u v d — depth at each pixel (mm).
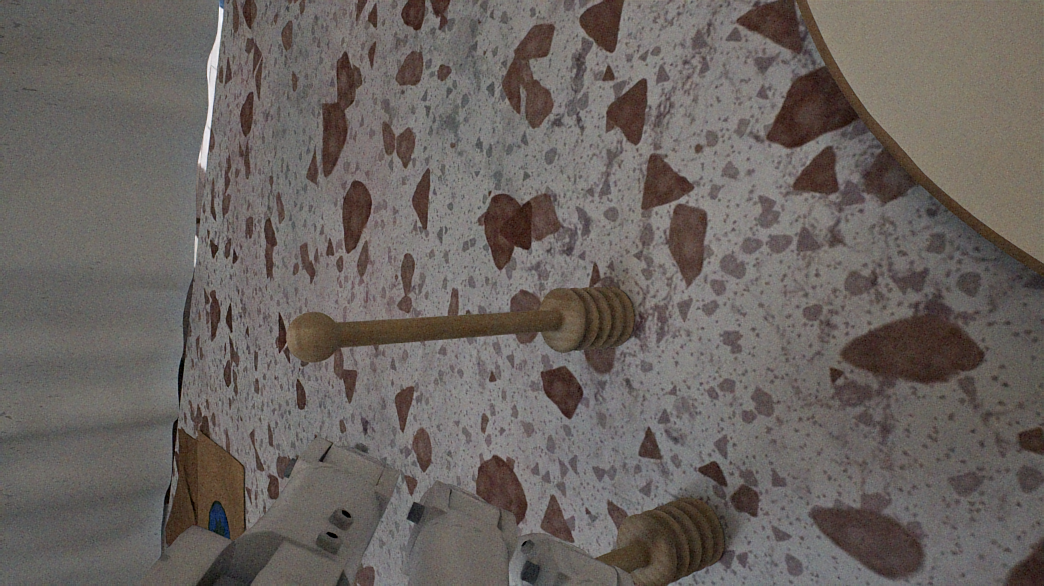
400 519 344
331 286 402
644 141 212
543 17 247
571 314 203
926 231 150
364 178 363
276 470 487
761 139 180
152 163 608
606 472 229
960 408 146
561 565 97
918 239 151
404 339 173
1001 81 124
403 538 342
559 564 97
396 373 342
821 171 168
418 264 322
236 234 544
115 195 596
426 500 110
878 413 159
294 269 447
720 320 192
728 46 187
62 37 524
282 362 470
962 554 146
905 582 156
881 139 136
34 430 644
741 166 185
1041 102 119
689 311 200
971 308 144
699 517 191
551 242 247
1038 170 118
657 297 210
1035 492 136
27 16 501
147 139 590
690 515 192
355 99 369
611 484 228
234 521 569
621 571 106
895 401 156
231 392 568
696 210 197
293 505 77
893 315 156
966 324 144
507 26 263
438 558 83
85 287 614
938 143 129
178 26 549
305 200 429
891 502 157
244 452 545
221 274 580
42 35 516
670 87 203
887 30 137
